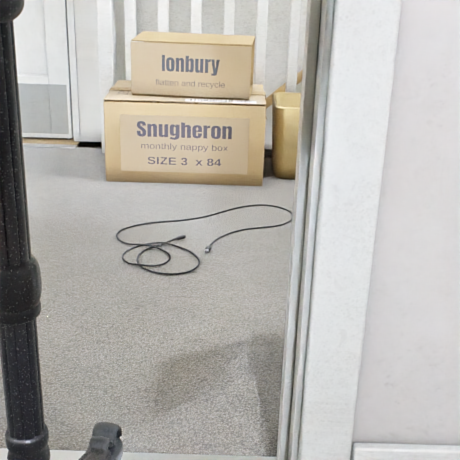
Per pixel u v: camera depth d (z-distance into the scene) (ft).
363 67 2.378
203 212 6.285
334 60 2.372
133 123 6.760
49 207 6.284
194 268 5.189
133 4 7.349
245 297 4.839
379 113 2.434
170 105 6.695
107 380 3.900
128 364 4.050
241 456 3.351
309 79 2.570
